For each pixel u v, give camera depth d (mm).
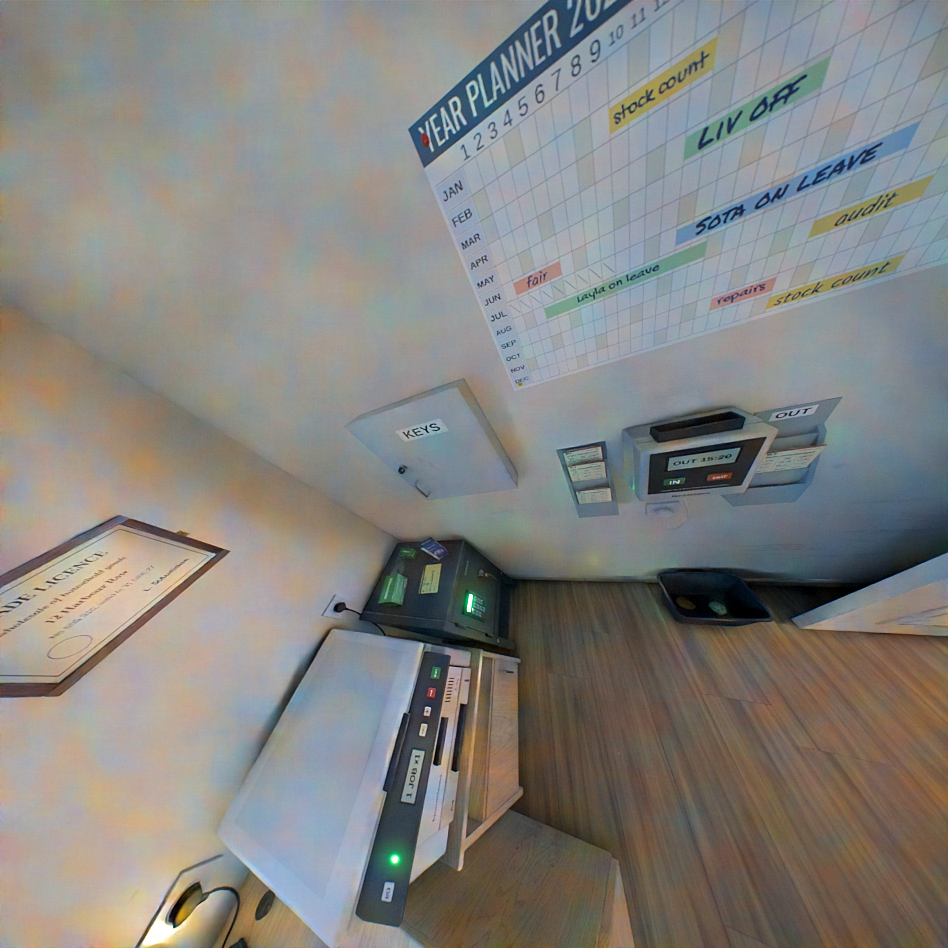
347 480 851
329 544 920
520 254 319
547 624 1255
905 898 541
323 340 452
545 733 944
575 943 443
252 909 483
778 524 713
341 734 535
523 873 573
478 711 824
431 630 837
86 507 489
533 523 917
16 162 316
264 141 274
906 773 648
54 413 487
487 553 1247
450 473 616
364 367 486
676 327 360
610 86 220
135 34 233
